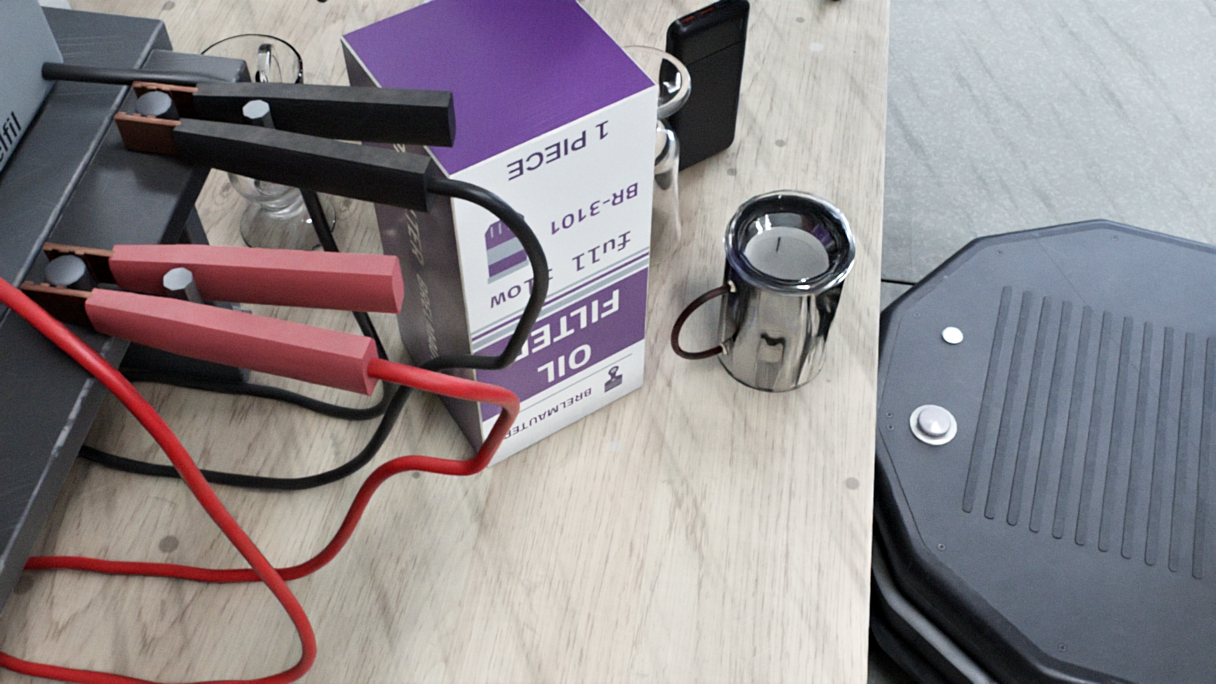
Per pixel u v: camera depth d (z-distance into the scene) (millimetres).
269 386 866
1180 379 1334
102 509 817
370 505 820
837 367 888
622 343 820
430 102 575
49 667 746
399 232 758
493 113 646
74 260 521
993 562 1206
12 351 521
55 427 499
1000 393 1322
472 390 508
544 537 808
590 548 803
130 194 573
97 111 602
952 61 2012
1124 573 1201
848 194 987
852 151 1015
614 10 1116
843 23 1108
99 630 768
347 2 1119
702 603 782
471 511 818
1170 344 1360
